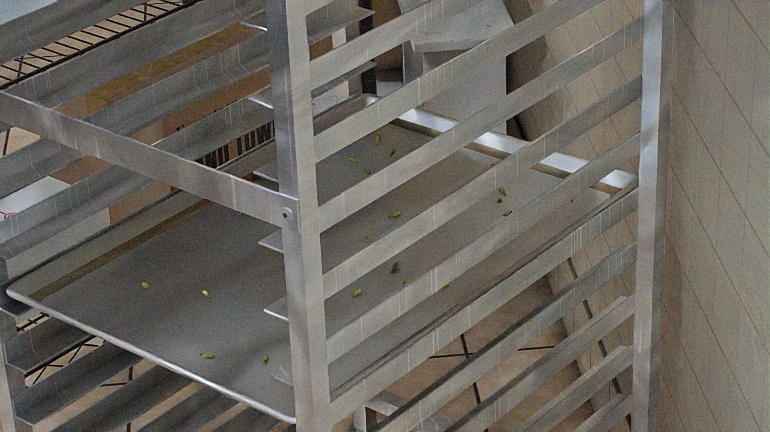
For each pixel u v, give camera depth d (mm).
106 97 2969
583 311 3161
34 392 2228
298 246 1746
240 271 2186
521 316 3417
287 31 1638
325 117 2503
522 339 2166
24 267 2802
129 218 2272
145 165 1843
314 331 1796
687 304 2414
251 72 2326
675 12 2350
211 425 3147
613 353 2424
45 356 2186
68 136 1908
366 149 2458
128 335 2070
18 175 2098
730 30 2092
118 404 2353
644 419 2435
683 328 2449
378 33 1784
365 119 1806
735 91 2092
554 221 2265
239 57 2348
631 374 2826
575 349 2274
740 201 2109
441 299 2113
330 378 1979
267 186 2375
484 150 2440
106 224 2915
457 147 1946
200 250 2235
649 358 2386
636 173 2670
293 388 1964
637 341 2388
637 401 2430
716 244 2235
